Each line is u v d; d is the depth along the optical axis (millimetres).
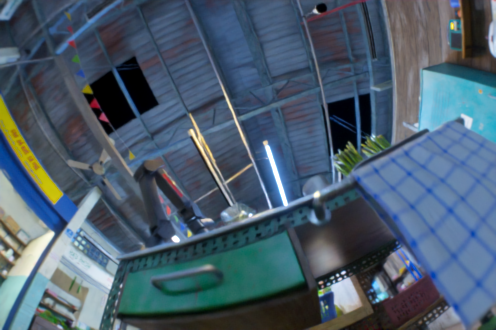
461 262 99
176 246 384
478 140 178
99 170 2543
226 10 4218
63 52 2736
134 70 3660
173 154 4849
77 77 3156
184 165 5087
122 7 2913
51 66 2715
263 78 4758
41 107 2889
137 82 3822
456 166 172
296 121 5240
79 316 2742
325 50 3991
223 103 4628
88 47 2976
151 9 3203
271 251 304
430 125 1114
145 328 293
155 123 4381
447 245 124
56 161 3587
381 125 4865
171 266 345
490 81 483
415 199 190
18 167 1532
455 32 655
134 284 326
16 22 1704
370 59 2617
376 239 517
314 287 225
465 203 138
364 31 2382
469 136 197
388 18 1345
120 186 4601
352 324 450
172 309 259
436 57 1023
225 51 4857
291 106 5020
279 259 285
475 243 97
